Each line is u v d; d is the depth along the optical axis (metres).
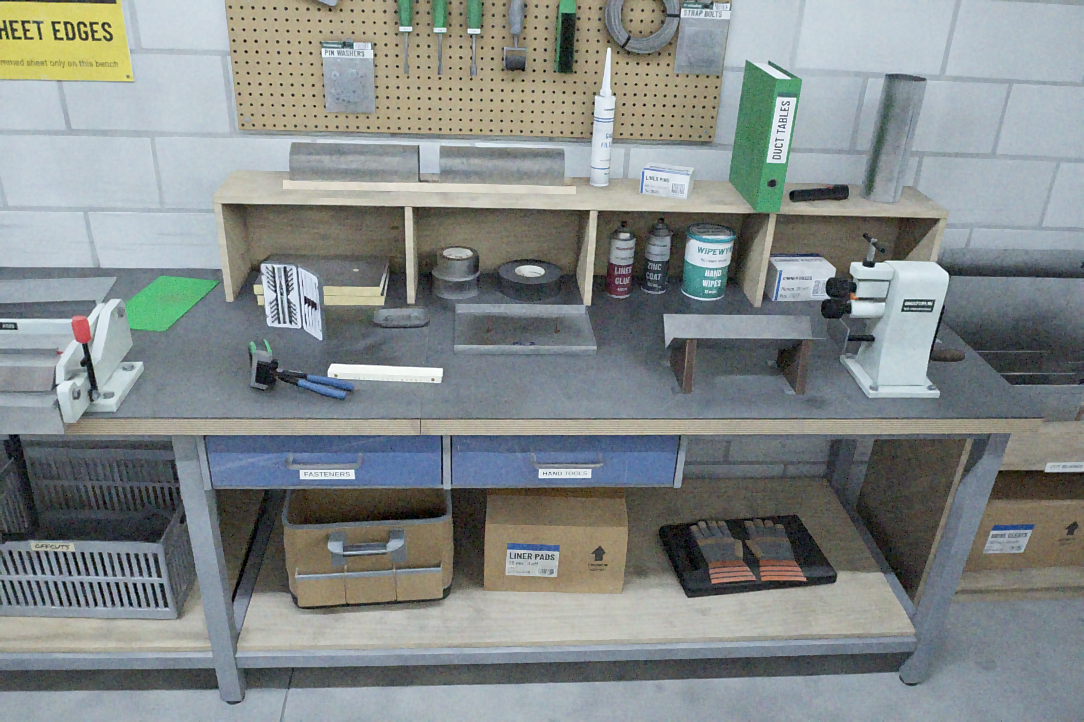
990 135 2.307
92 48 2.044
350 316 2.087
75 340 1.590
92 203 2.224
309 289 1.936
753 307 2.238
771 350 2.027
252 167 2.211
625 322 2.125
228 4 2.011
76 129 2.134
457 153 2.074
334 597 2.088
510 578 2.212
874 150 2.151
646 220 2.315
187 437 1.735
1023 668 2.304
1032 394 2.224
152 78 2.092
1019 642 2.388
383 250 2.303
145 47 2.056
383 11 2.043
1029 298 2.408
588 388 1.833
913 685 2.238
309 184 2.069
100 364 1.693
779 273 2.242
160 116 2.135
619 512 2.193
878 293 1.809
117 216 2.244
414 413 1.716
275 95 2.115
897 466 2.590
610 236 2.202
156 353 1.883
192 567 2.208
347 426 1.703
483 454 1.788
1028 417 1.809
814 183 2.307
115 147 2.162
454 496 2.576
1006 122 2.291
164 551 2.001
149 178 2.205
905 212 2.139
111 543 1.974
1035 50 2.207
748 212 2.110
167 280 2.218
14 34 2.016
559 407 1.760
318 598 2.083
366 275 2.184
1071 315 2.441
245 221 2.234
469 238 2.304
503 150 2.091
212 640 1.993
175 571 2.080
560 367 1.909
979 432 1.819
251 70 2.084
